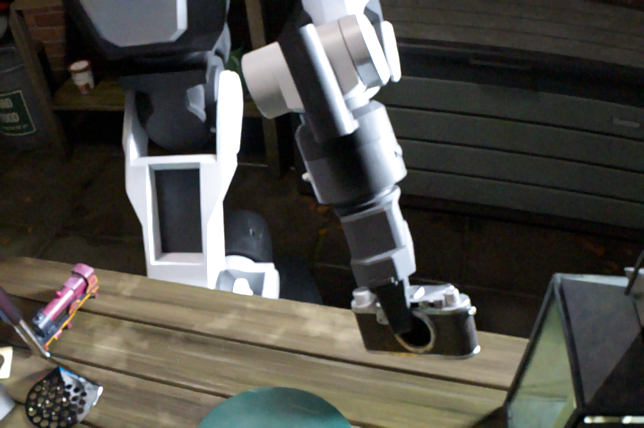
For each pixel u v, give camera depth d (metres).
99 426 0.700
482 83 1.432
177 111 0.898
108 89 2.307
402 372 0.653
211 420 0.582
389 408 0.620
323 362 0.685
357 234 0.519
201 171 0.901
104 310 0.826
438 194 1.747
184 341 0.757
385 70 0.500
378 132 0.494
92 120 2.709
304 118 0.527
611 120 1.290
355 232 0.519
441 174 1.695
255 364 0.707
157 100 0.889
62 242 2.138
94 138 2.591
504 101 1.429
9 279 0.917
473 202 1.704
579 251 1.552
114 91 2.283
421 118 1.595
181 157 0.911
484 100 1.458
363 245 0.520
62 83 2.906
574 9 1.432
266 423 0.561
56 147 2.458
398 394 0.629
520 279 1.549
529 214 1.636
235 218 1.474
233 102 0.903
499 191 1.631
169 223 0.985
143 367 0.744
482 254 1.650
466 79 1.448
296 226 1.923
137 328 0.790
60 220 2.232
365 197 0.516
